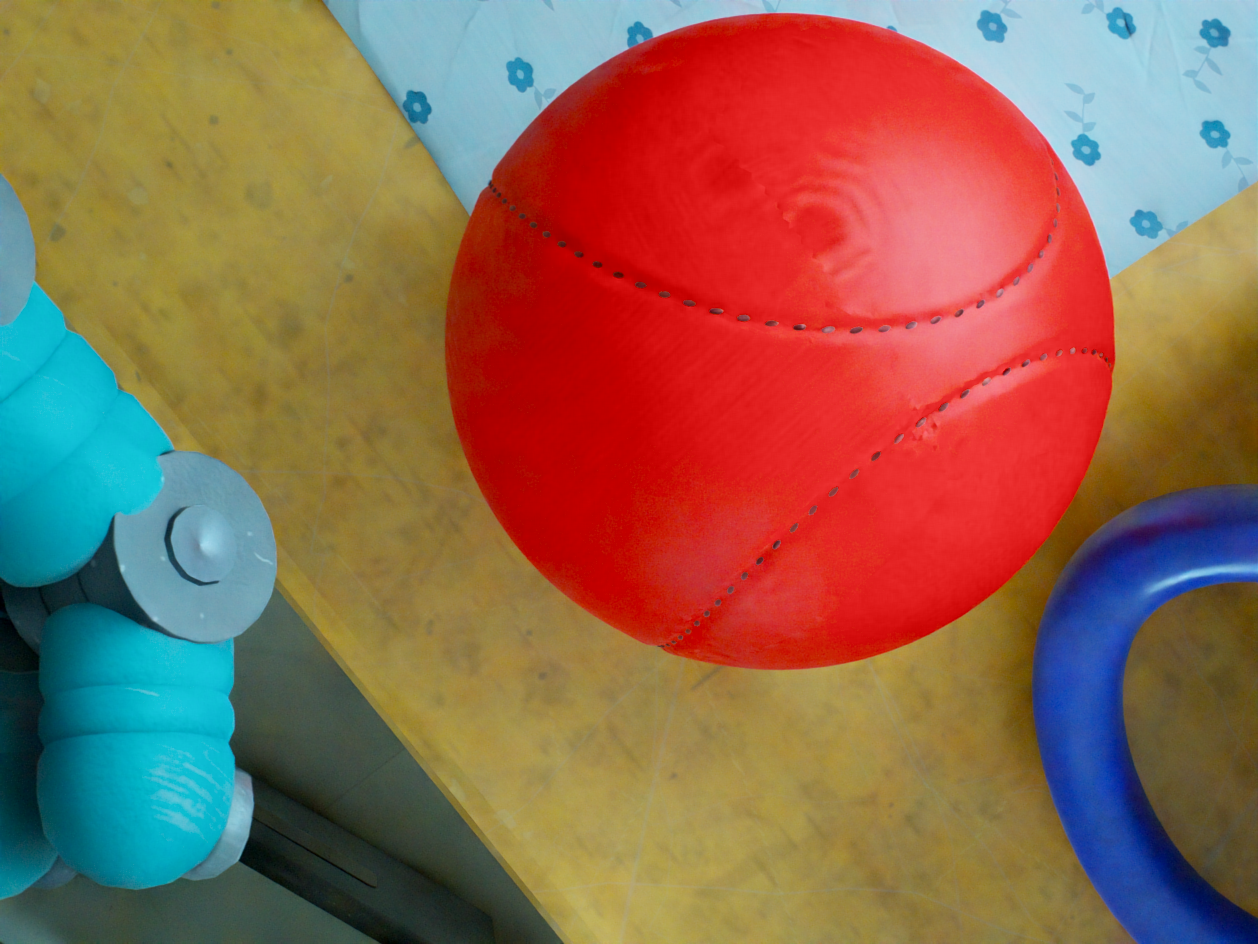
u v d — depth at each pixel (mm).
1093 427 188
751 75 178
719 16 231
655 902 239
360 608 232
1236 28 238
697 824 239
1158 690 244
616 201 175
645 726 237
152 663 118
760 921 240
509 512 191
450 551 233
